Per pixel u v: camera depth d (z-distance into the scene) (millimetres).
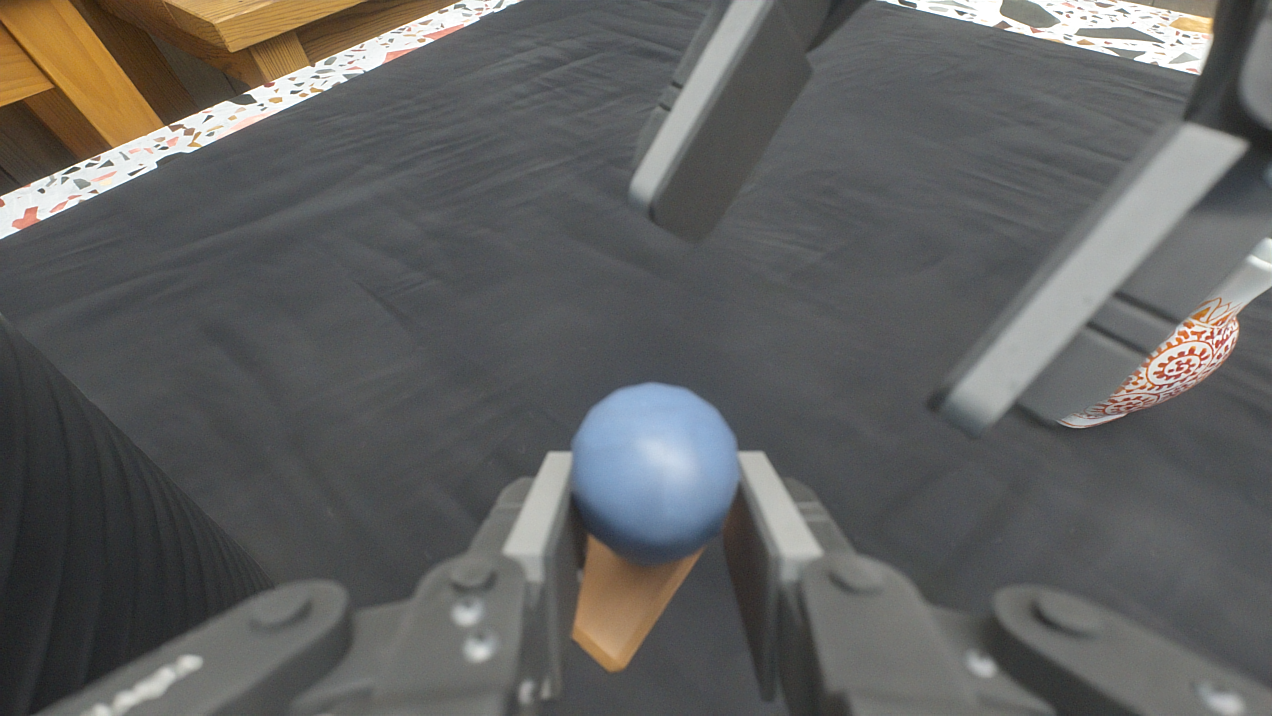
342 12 668
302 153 479
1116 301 57
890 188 441
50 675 96
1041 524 269
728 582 253
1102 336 58
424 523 272
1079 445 296
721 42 82
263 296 371
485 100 535
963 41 608
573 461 78
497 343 344
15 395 112
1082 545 263
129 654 118
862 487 282
